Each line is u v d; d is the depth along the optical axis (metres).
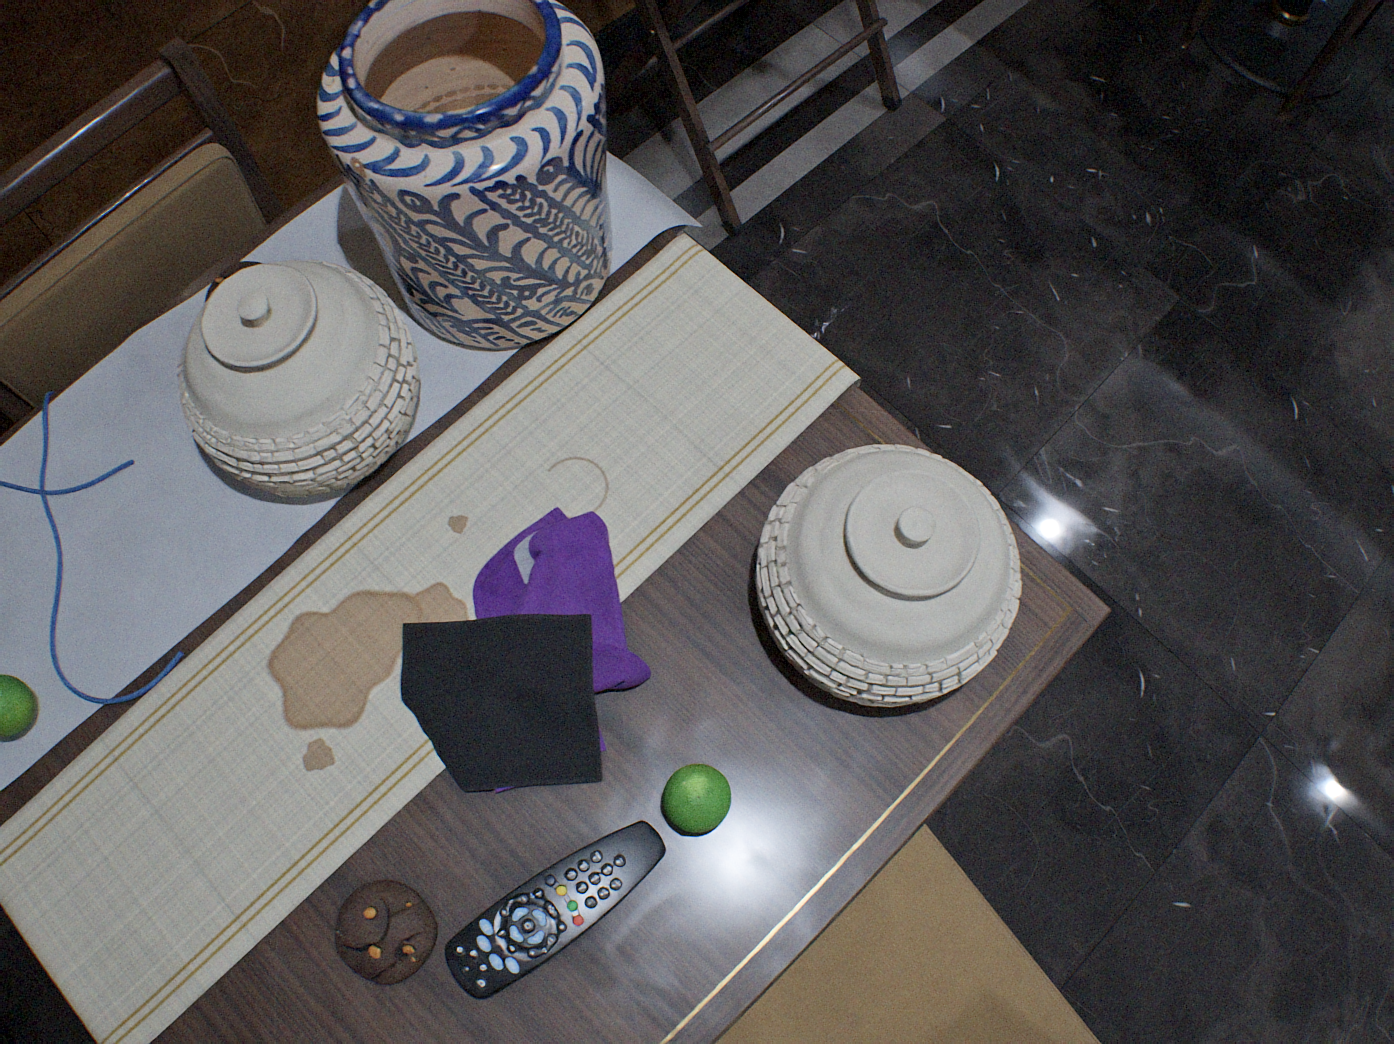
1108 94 2.134
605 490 0.972
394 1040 0.797
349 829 0.857
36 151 0.971
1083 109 2.116
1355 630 1.702
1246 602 1.720
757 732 0.893
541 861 0.852
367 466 0.938
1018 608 0.935
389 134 0.777
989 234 1.989
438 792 0.872
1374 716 1.646
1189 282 1.958
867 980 1.064
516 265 0.894
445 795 0.871
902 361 1.883
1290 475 1.809
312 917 0.831
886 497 0.794
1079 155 2.068
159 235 1.087
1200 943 1.516
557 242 0.897
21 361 1.054
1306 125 2.123
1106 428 1.838
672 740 0.890
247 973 0.813
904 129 2.083
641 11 1.657
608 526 0.960
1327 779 1.608
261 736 0.885
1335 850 1.565
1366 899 1.535
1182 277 1.962
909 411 1.846
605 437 0.992
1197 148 2.086
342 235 1.077
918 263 1.961
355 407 0.876
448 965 0.794
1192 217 2.017
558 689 0.882
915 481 0.796
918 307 1.925
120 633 0.916
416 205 0.799
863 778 0.879
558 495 0.970
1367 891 1.539
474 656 0.902
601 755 0.885
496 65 0.946
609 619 0.918
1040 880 1.555
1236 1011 1.477
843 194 2.019
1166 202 2.029
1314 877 1.550
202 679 0.902
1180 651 1.689
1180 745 1.631
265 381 0.839
